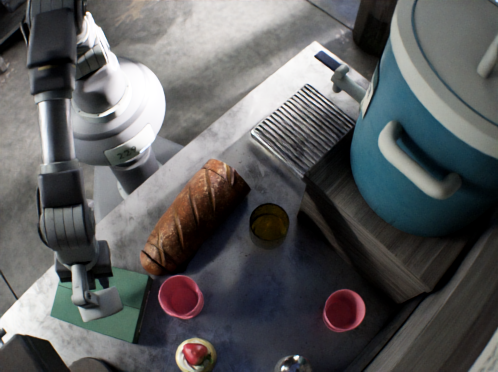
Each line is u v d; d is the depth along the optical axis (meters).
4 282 1.762
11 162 2.004
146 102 1.137
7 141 2.053
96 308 0.636
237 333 0.848
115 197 1.650
